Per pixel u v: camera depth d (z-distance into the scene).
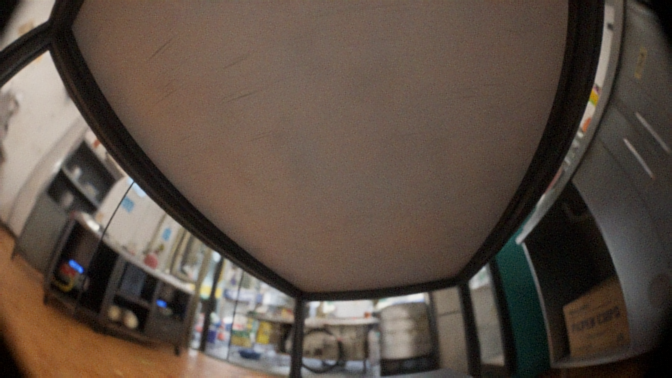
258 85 0.236
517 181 0.348
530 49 0.157
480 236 0.532
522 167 0.317
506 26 0.147
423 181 0.360
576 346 0.256
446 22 0.165
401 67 0.215
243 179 0.368
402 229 0.487
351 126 0.282
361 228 0.484
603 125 0.230
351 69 0.221
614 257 0.189
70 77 0.116
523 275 0.844
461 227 0.485
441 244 0.558
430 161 0.323
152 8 0.130
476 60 0.192
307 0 0.161
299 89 0.242
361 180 0.362
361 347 2.215
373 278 0.786
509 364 0.554
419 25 0.174
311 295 0.978
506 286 0.853
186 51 0.188
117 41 0.144
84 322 0.542
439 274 0.789
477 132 0.273
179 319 1.533
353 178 0.359
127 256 1.106
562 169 0.569
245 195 0.403
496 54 0.179
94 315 0.613
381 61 0.212
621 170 0.180
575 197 0.497
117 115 0.239
